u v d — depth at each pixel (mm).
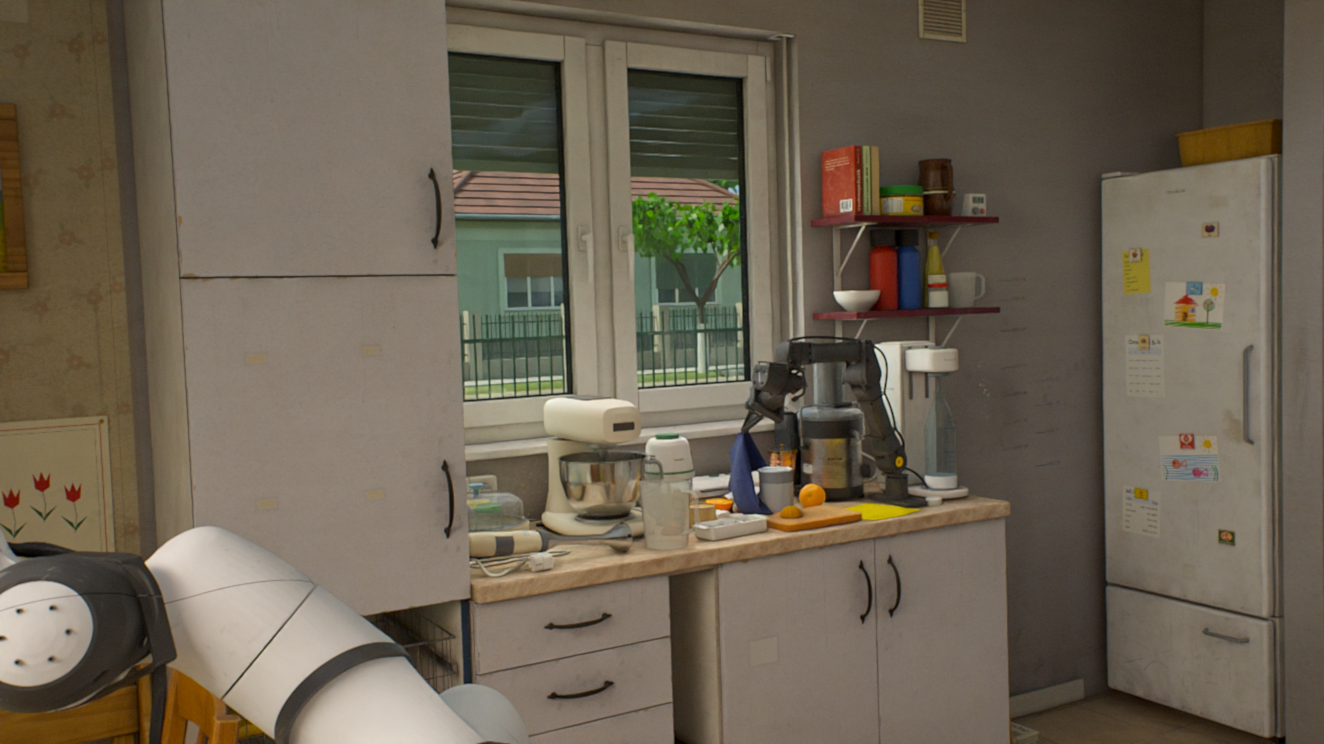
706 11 3256
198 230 2060
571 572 2428
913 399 3243
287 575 902
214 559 876
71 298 2470
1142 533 3959
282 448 2146
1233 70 4285
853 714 2861
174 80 2033
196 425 2069
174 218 2067
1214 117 4357
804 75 3438
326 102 2166
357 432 2216
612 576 2477
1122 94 4162
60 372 2464
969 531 3045
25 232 2424
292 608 882
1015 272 3919
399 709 875
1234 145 3804
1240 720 3695
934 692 2998
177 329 2118
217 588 866
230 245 2088
